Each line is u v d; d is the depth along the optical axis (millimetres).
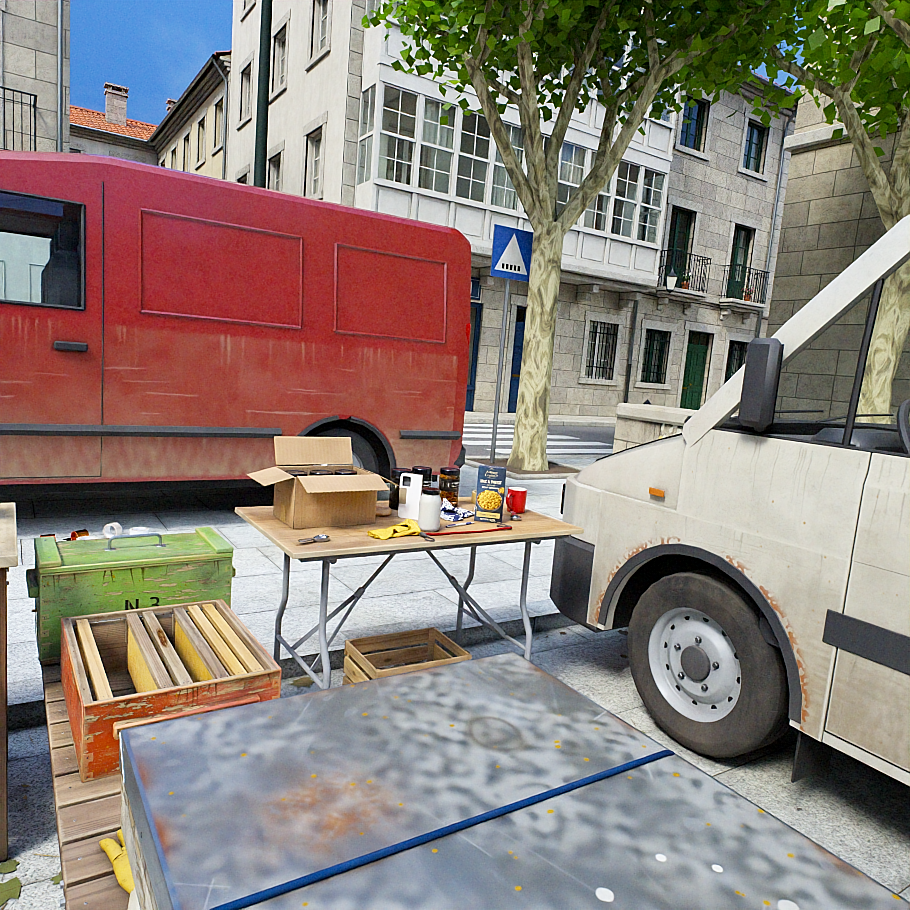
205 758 606
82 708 1380
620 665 3205
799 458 2108
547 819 561
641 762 648
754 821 580
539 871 502
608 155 7906
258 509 2515
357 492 2382
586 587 2874
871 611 1922
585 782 609
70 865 1183
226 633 1794
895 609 1870
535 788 601
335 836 521
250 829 521
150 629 1788
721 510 2325
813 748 2174
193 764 596
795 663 2105
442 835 528
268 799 558
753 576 2226
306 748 634
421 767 619
